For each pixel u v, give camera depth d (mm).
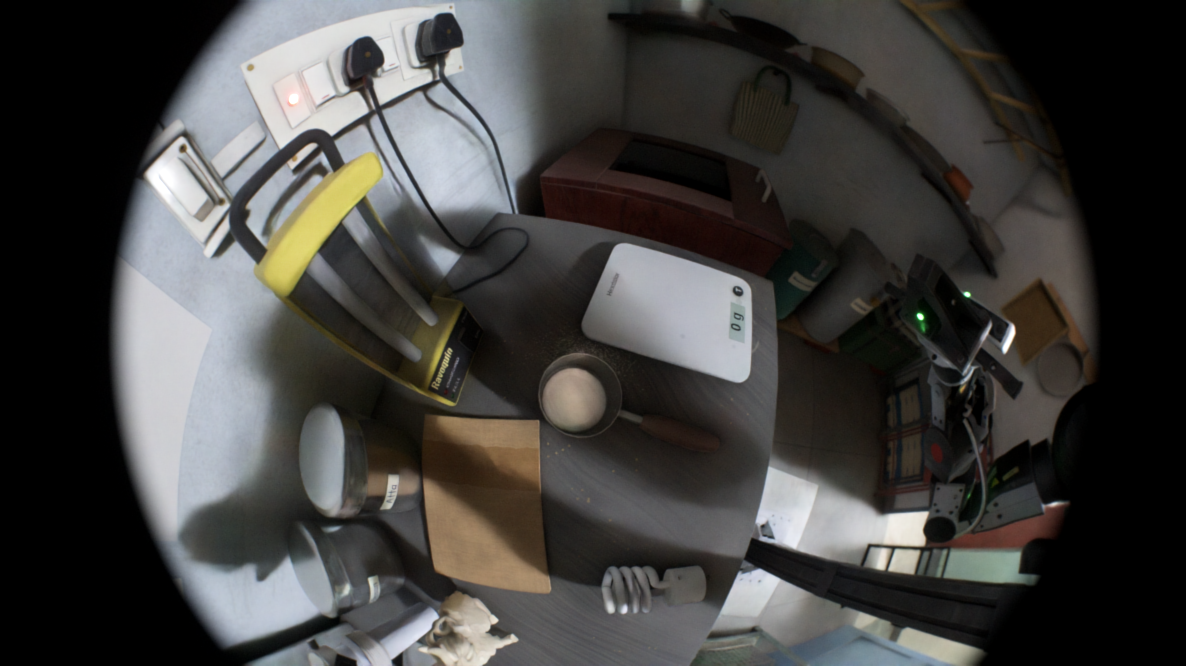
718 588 172
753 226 350
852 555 573
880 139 386
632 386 289
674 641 134
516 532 203
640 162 568
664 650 126
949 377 63
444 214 310
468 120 254
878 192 603
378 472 146
